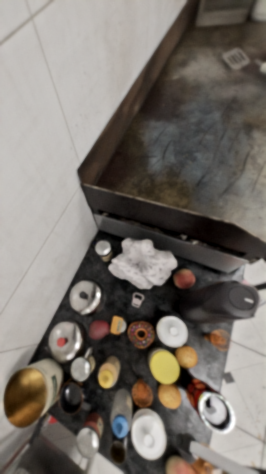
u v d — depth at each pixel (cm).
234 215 52.3
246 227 50.3
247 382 104.2
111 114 63.3
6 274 43.6
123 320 70.9
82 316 72.8
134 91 70.7
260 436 94.6
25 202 41.3
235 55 85.1
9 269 44.0
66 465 86.1
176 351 62.7
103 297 73.8
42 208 47.3
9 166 34.5
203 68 85.2
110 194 56.4
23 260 47.5
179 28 94.4
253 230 49.6
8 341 53.9
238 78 77.7
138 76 69.4
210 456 24.4
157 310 70.6
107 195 57.6
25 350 65.4
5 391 55.4
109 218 72.6
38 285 58.3
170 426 56.3
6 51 27.5
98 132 59.5
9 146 33.1
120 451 54.4
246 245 49.5
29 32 29.5
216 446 95.9
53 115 40.0
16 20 27.3
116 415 46.8
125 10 50.4
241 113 68.7
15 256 44.3
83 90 46.0
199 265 74.9
